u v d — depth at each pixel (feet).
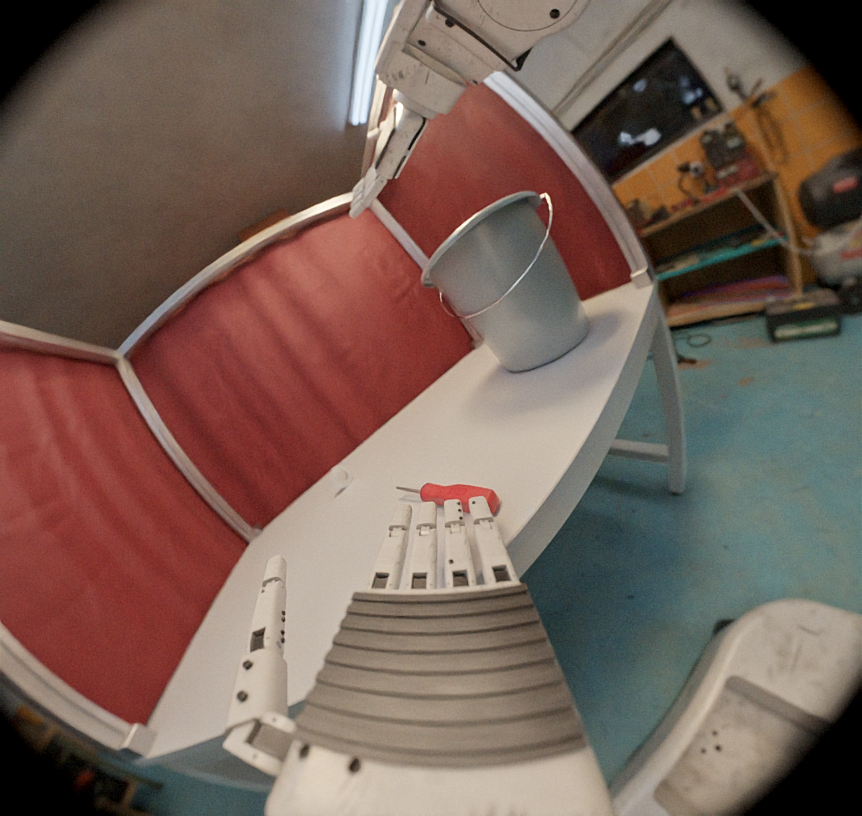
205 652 0.559
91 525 0.582
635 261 1.006
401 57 0.205
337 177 4.872
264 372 2.297
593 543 2.013
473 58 0.198
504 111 0.844
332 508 1.432
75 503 0.532
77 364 0.881
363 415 2.766
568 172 0.973
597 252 1.267
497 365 1.786
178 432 1.910
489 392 1.403
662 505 1.681
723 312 2.119
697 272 2.746
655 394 2.865
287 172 3.674
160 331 1.748
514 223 0.811
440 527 0.668
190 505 1.649
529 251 0.861
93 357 1.061
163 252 2.937
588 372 0.806
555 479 0.530
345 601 0.579
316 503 1.782
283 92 1.676
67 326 1.668
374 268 2.766
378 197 2.536
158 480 1.417
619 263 1.195
